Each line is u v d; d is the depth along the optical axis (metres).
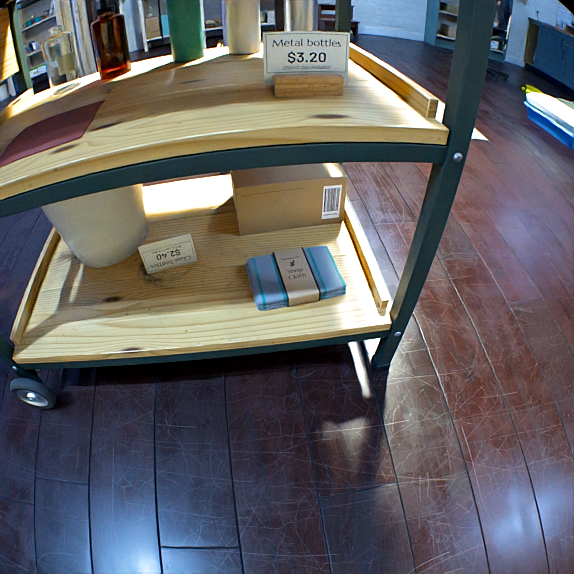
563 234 0.901
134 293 0.563
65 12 0.490
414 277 0.441
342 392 0.609
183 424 0.571
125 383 0.618
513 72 2.870
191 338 0.507
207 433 0.562
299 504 0.484
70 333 0.511
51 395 0.538
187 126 0.284
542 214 0.964
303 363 0.648
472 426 0.549
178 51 0.464
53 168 0.261
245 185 0.571
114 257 0.593
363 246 0.593
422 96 0.296
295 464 0.528
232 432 0.564
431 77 1.990
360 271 0.586
